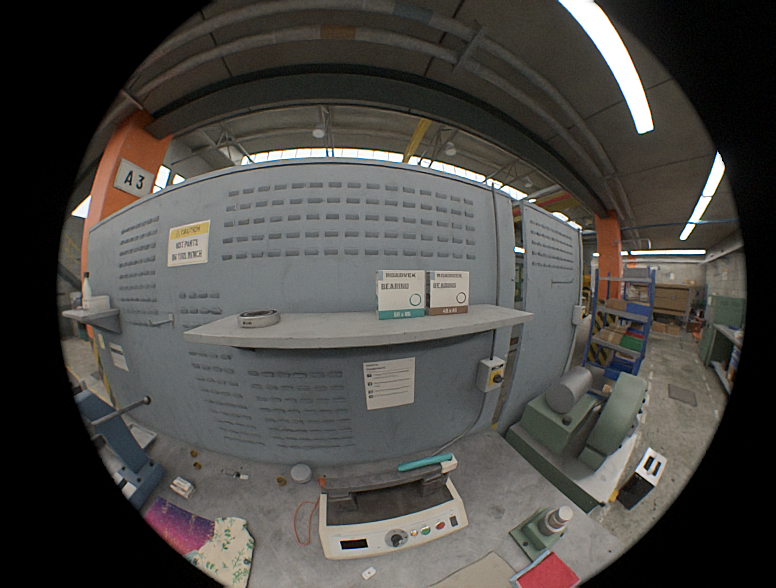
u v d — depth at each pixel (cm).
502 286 53.6
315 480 34.1
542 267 60.4
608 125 39.1
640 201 88.4
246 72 27.7
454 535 17.4
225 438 30.1
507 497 25.5
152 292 21.3
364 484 23.1
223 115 47.0
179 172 368.9
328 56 37.3
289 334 22.7
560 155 95.4
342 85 52.7
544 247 60.3
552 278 63.1
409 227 43.3
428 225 44.6
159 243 21.4
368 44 34.1
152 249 20.3
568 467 28.5
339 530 15.4
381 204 40.8
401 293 34.2
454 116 77.6
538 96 49.8
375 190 40.1
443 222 45.2
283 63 32.9
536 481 27.1
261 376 35.0
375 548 12.9
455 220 46.8
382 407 45.1
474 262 49.5
